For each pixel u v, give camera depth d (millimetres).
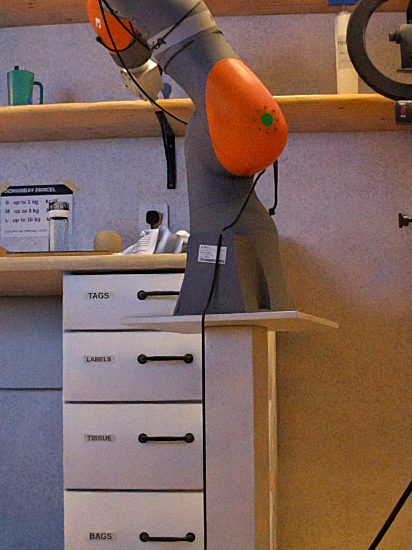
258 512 1946
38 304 2880
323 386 2834
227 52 2000
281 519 2800
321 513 2794
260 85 1987
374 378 2825
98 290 2315
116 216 2934
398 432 2803
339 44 2684
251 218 1979
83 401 2308
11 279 2492
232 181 2068
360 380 2827
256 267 1959
